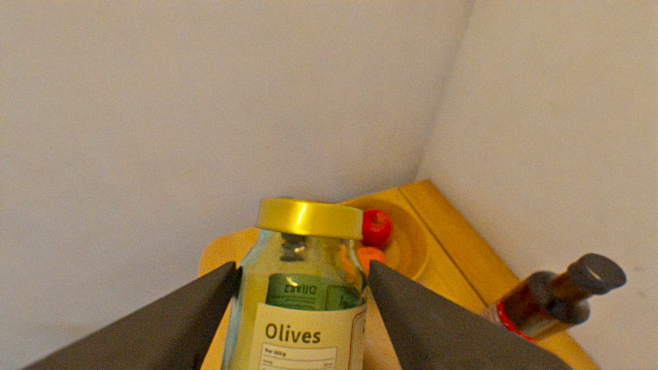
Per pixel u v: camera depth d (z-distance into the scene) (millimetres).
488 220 461
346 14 337
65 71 281
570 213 330
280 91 379
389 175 614
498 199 430
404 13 362
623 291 296
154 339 65
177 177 420
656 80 235
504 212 425
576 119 300
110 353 60
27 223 386
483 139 430
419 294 91
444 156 532
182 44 300
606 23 257
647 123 247
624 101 258
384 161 572
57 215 394
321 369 93
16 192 350
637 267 279
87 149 343
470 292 408
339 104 429
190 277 624
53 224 402
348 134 481
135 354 60
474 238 480
